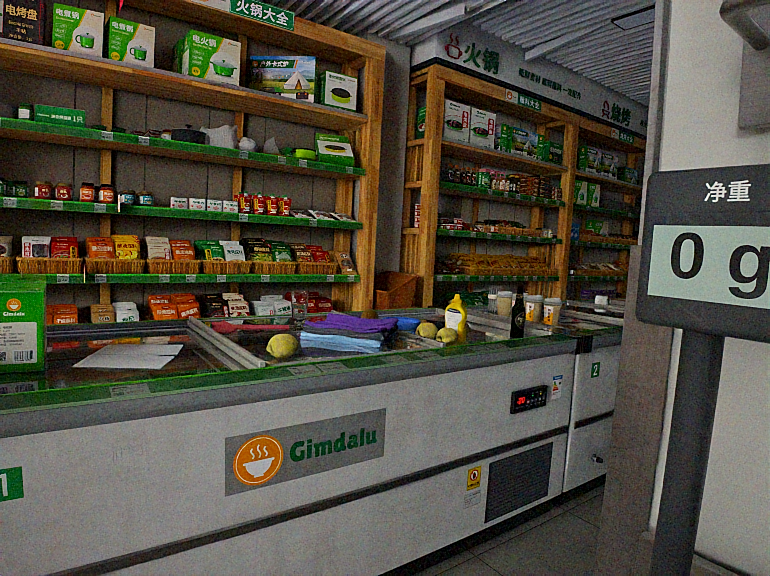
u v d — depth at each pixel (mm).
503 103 4675
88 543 1033
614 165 5606
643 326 420
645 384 419
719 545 373
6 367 1186
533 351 1854
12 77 2638
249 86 3321
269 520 1288
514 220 5318
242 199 3106
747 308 234
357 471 1455
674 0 395
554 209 5608
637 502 425
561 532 2010
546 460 2032
